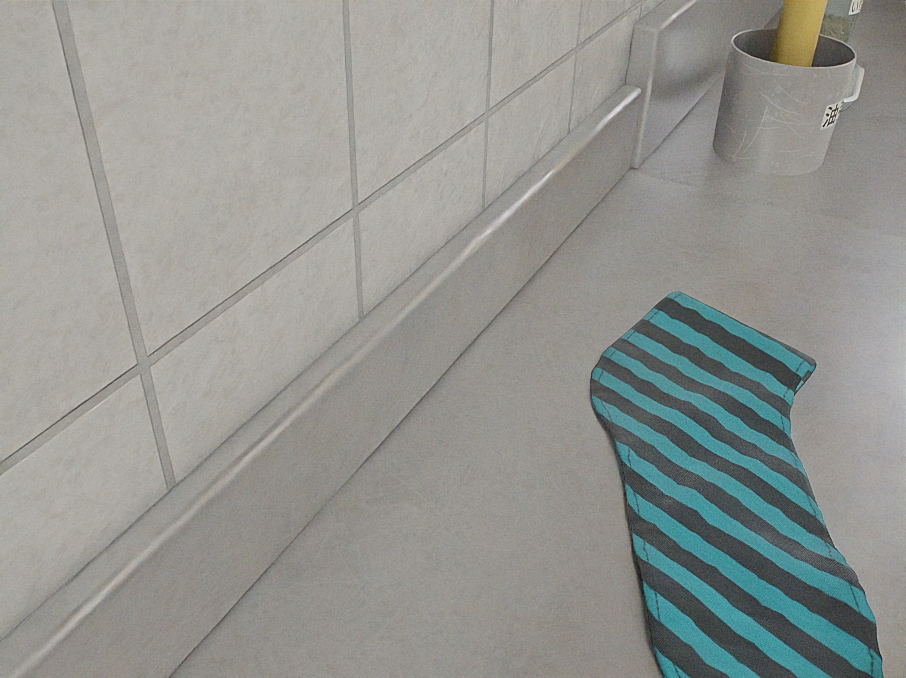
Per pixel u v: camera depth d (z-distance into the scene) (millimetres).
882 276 505
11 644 233
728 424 395
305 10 267
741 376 420
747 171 612
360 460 366
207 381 280
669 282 494
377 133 325
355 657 299
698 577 325
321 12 275
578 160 500
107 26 206
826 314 473
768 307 477
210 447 292
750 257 519
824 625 309
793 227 549
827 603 314
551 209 485
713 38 691
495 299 450
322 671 295
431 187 377
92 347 232
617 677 296
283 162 280
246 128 260
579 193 521
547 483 367
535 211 463
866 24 895
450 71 361
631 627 312
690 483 363
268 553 321
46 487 232
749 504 355
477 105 393
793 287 494
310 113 285
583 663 300
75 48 200
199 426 283
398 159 345
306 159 291
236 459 291
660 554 334
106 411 244
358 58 300
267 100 264
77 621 241
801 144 595
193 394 276
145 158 228
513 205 439
